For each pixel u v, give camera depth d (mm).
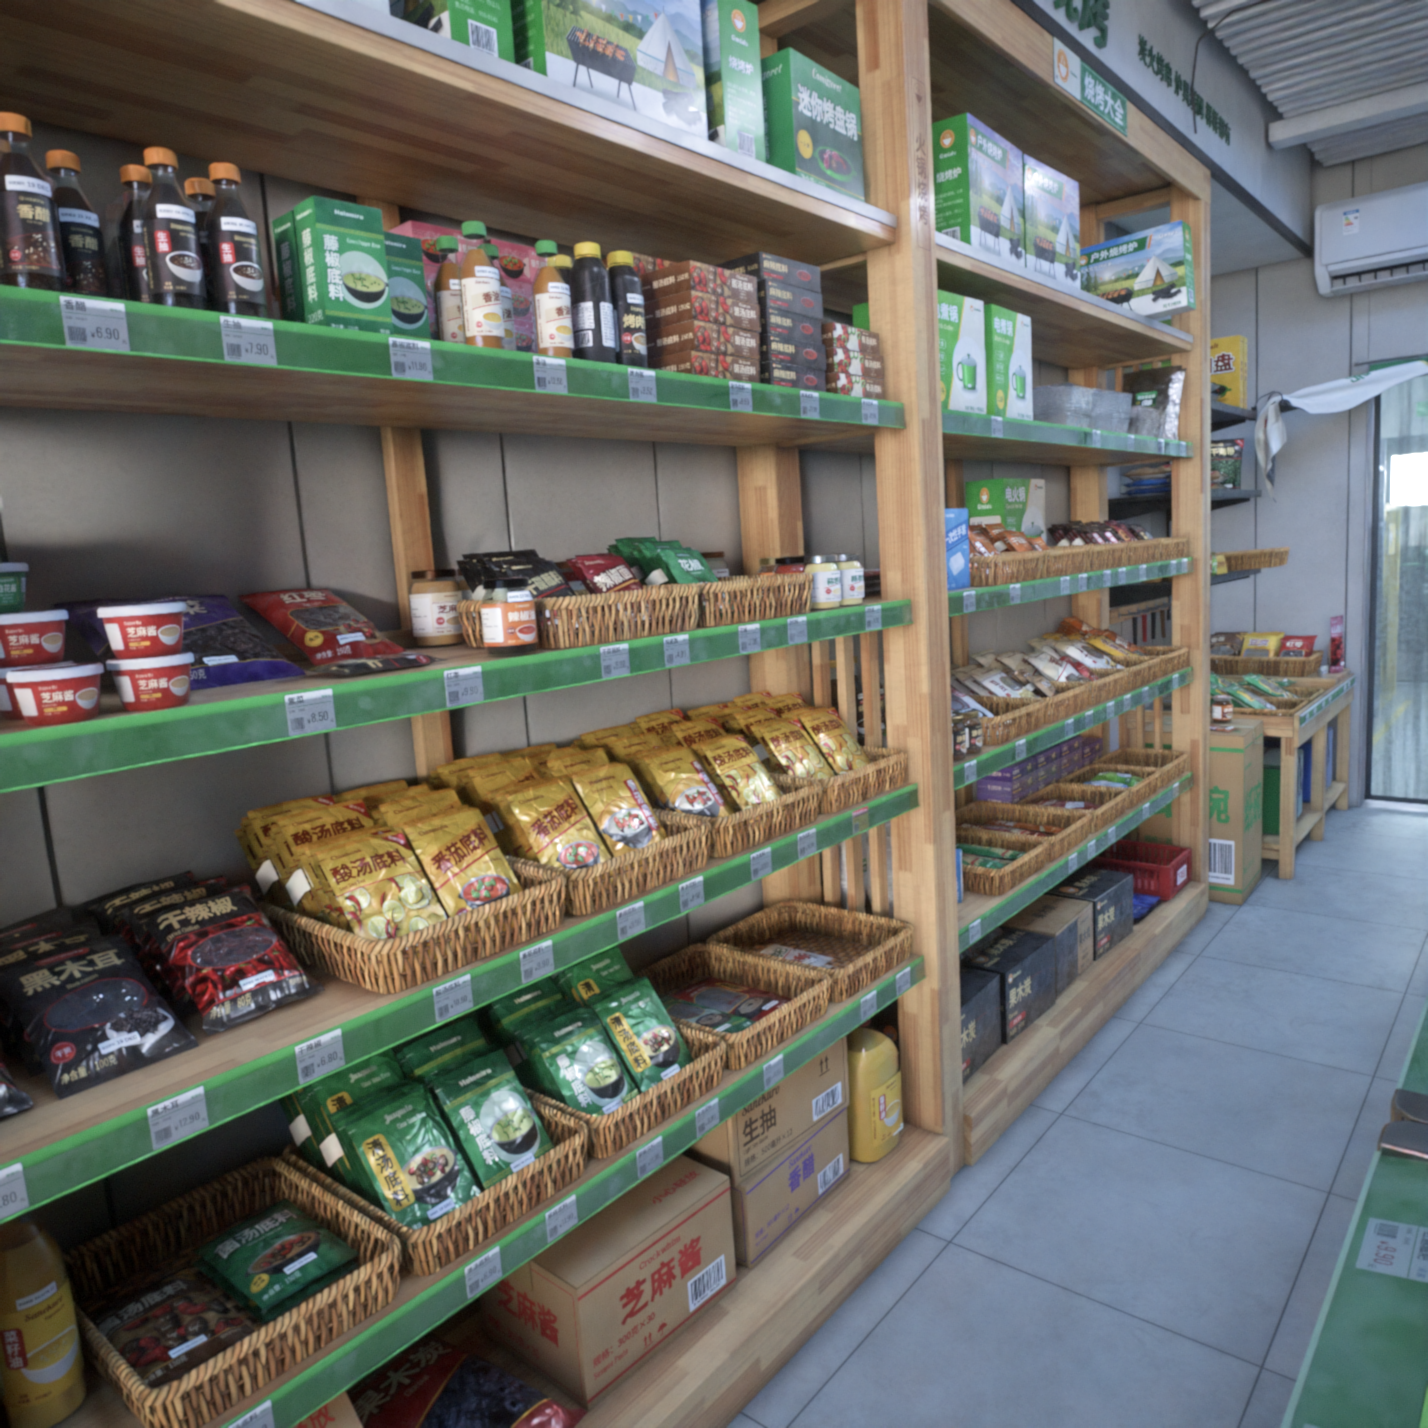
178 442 1485
